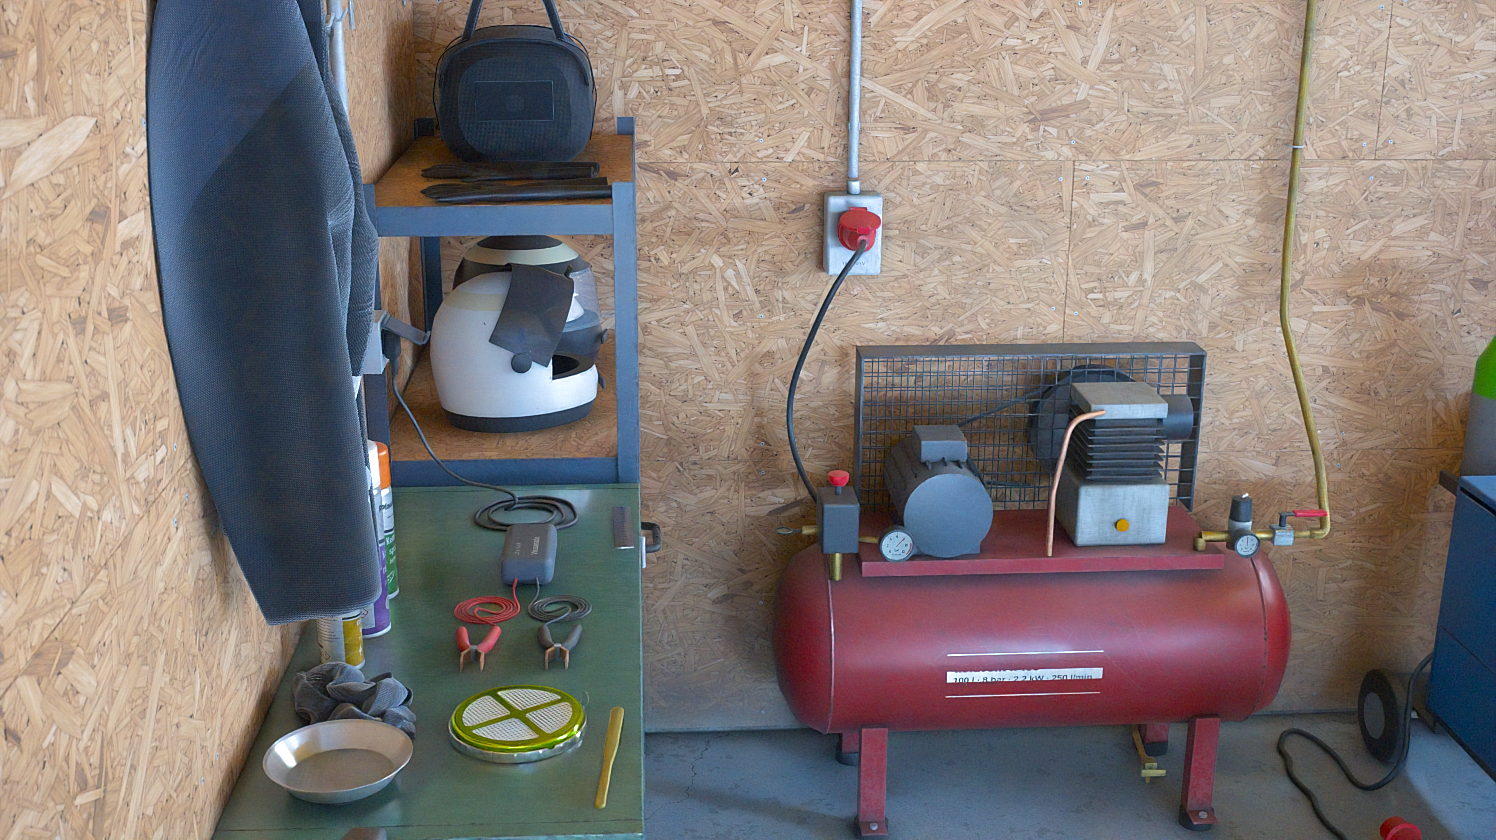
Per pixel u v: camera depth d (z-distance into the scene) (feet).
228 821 5.262
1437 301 11.198
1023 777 11.296
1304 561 11.738
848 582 10.240
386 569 6.593
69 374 3.959
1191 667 10.243
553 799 5.406
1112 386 10.465
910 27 10.421
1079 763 11.479
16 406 3.616
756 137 10.574
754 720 11.853
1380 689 11.371
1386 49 10.648
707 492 11.296
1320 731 11.918
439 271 10.569
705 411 11.117
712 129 10.541
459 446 8.568
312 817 5.289
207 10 4.766
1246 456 11.462
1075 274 10.982
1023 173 10.753
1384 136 10.823
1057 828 10.673
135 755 4.422
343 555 5.275
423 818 5.289
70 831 3.905
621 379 8.283
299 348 5.062
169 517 4.787
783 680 10.444
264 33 4.826
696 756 11.564
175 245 4.812
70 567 3.944
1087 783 11.218
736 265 10.823
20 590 3.621
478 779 5.526
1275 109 10.725
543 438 8.699
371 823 5.258
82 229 4.067
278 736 5.800
